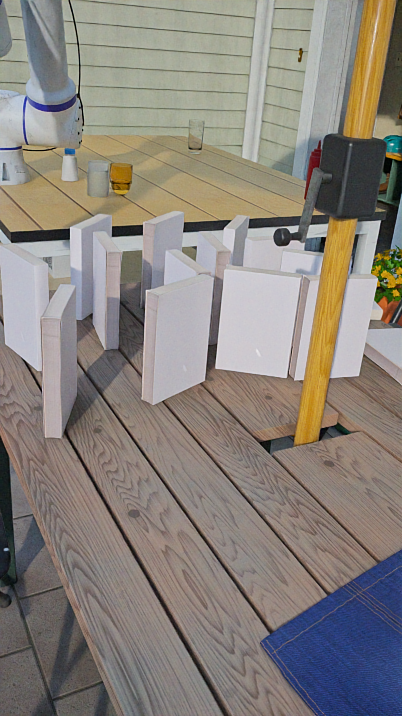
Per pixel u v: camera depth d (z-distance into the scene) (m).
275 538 0.812
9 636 1.538
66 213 1.981
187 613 0.697
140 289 1.545
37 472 0.893
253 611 0.706
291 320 1.152
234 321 1.168
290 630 0.683
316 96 4.052
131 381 1.142
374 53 0.794
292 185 2.634
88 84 4.047
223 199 2.314
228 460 0.953
